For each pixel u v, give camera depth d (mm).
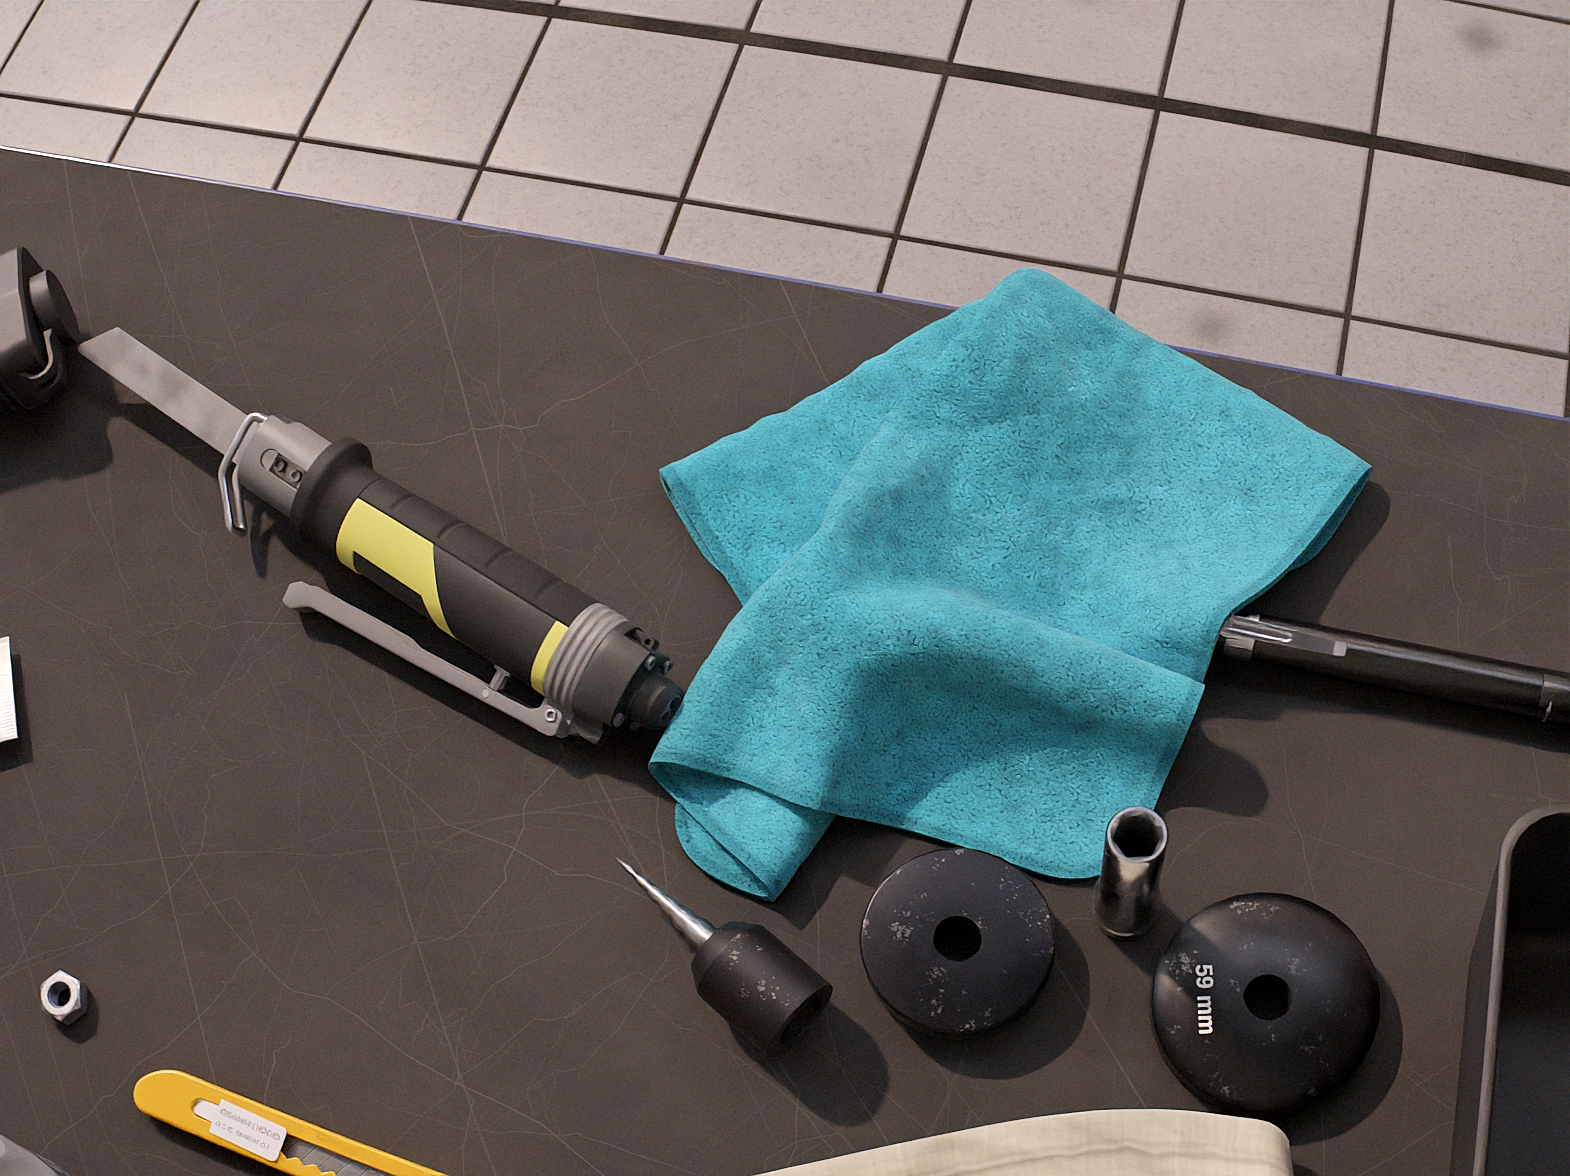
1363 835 526
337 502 536
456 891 508
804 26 1858
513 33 1848
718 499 563
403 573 529
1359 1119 486
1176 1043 484
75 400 580
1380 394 596
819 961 503
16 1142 460
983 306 575
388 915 503
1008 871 505
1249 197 1770
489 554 530
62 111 1794
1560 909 495
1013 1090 488
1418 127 1818
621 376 591
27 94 1805
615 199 1750
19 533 555
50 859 503
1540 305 1722
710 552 555
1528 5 1903
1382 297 1721
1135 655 542
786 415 580
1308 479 570
